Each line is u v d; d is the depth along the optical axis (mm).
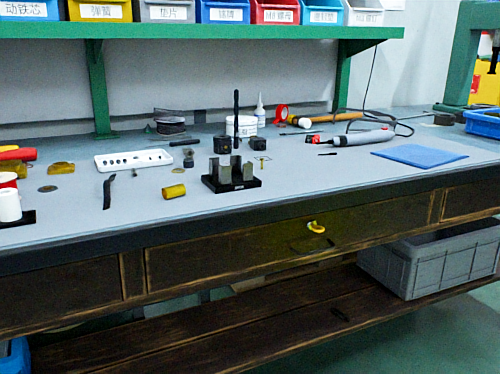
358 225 893
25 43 1073
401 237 968
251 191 783
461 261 1426
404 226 958
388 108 1669
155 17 958
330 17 1151
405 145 1089
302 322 1274
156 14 957
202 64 1289
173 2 958
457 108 1552
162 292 737
